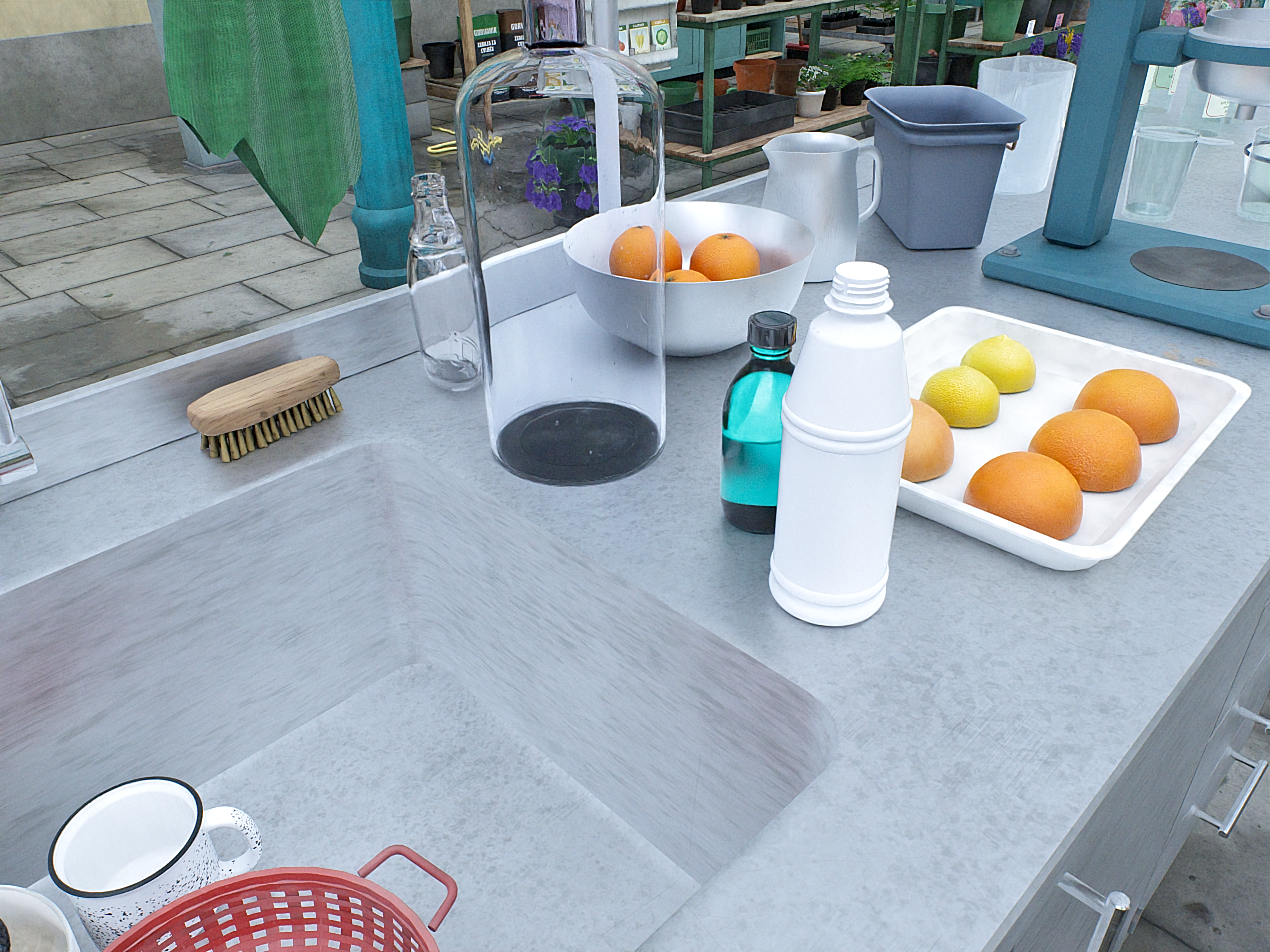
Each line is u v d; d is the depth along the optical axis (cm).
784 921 39.1
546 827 70.4
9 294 349.5
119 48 580.7
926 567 58.6
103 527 64.3
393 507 76.5
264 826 71.0
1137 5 86.8
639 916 64.2
